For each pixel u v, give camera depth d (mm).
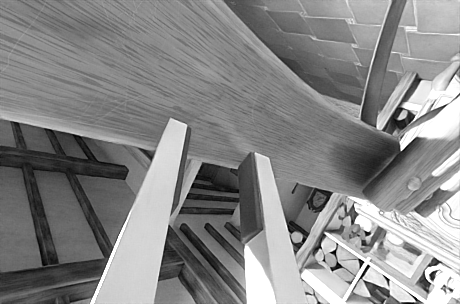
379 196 270
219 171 8427
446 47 1400
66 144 5132
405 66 1779
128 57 112
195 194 5422
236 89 166
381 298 4806
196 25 122
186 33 122
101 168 4350
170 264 2730
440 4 1140
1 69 87
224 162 208
